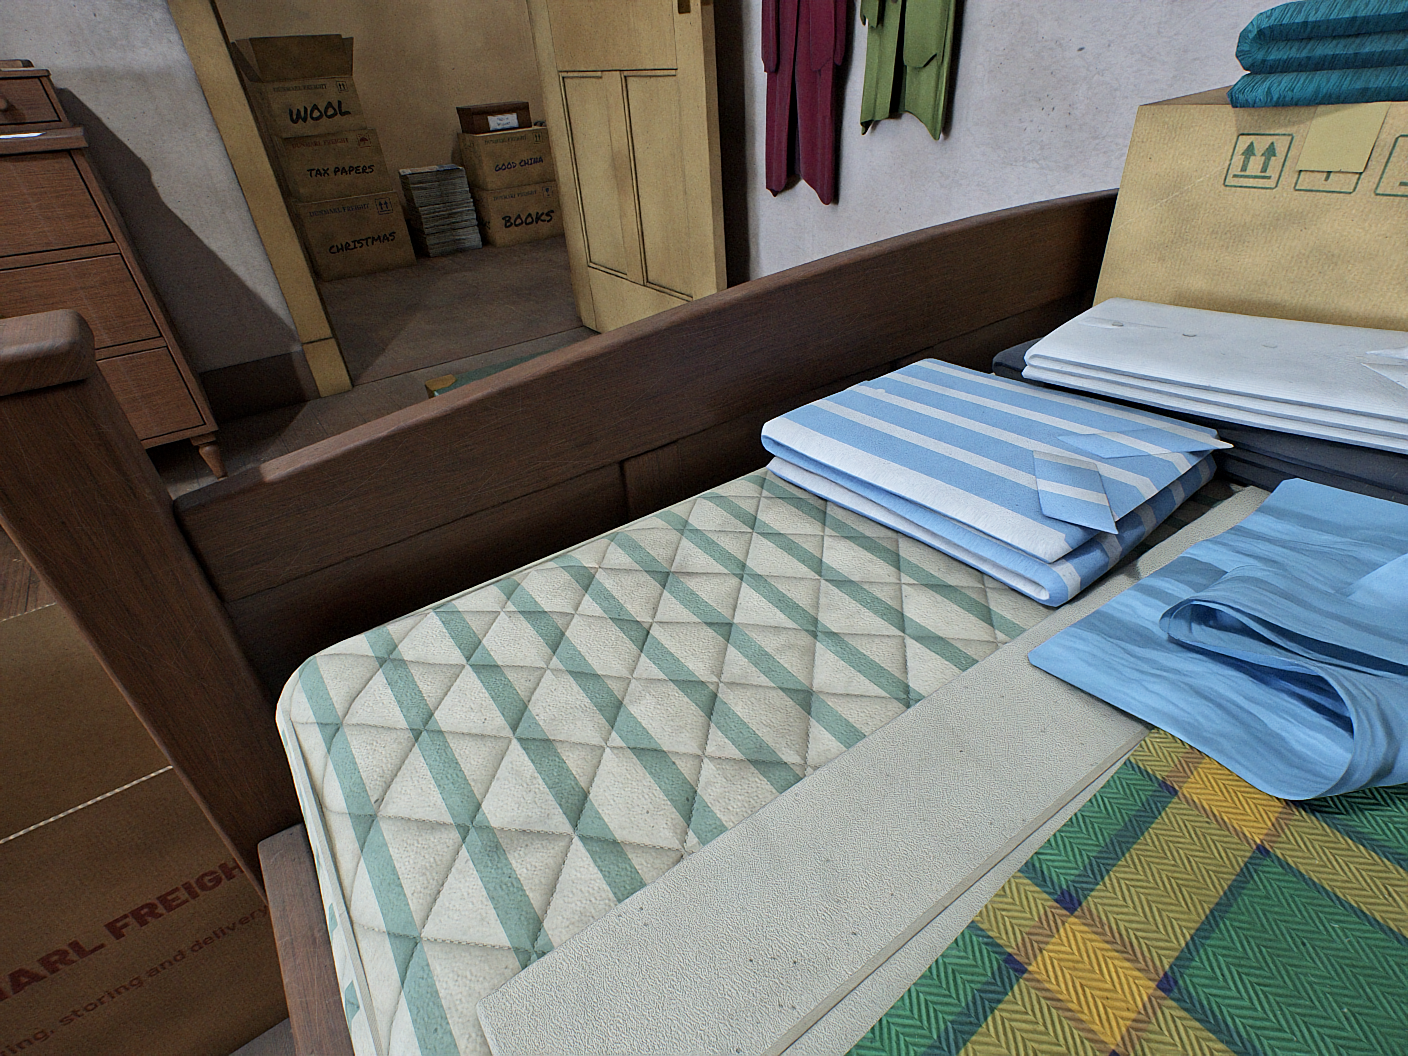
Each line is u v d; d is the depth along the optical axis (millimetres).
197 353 2145
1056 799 347
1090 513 459
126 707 938
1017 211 771
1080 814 326
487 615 504
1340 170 659
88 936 660
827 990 285
